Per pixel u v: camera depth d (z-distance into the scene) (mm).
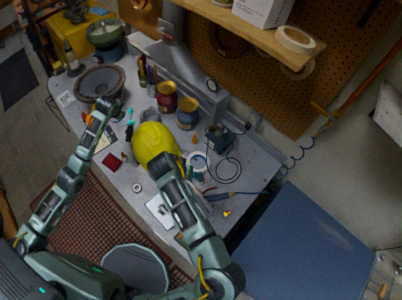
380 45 465
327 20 497
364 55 496
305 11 518
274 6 416
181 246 771
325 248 872
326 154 892
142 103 1058
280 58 443
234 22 466
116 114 701
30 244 387
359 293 781
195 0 499
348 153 804
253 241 820
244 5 451
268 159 1079
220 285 339
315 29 541
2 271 170
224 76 939
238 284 354
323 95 684
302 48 443
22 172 1363
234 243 940
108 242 1388
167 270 1282
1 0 1437
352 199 953
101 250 1337
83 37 1035
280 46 453
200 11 477
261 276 752
